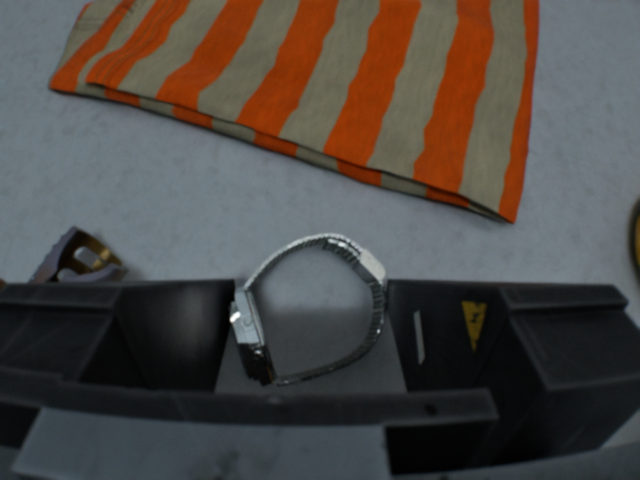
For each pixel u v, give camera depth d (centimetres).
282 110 16.2
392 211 16.8
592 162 18.0
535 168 17.7
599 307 5.4
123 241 16.0
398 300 12.7
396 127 16.7
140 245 16.0
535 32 18.1
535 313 5.4
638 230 16.3
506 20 18.0
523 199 17.3
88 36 18.2
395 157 15.9
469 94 16.9
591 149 18.2
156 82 15.8
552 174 17.7
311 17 17.6
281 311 15.7
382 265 16.3
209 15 18.0
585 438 5.3
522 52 16.8
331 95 17.1
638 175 18.1
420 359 9.9
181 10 18.0
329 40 17.5
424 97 17.1
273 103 16.3
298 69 17.3
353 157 15.9
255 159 17.1
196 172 16.9
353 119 16.8
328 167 16.7
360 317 15.7
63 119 17.3
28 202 16.2
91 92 16.6
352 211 16.8
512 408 5.1
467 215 17.0
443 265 16.4
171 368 7.7
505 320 5.5
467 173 15.7
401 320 12.3
